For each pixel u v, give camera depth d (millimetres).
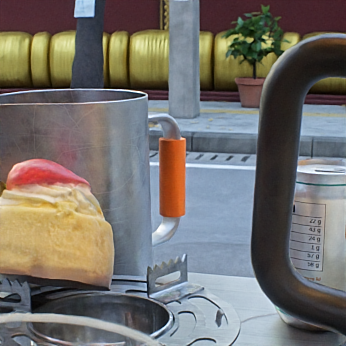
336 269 517
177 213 598
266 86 404
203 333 387
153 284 437
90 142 477
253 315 567
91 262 399
